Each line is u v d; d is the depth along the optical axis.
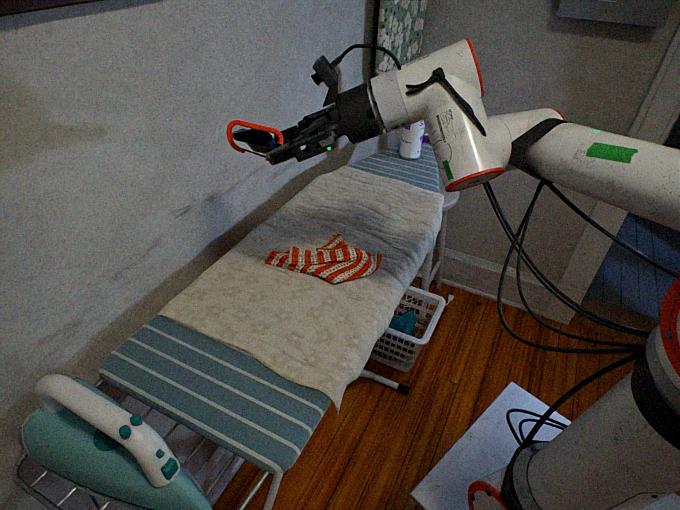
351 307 0.848
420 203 1.157
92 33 0.612
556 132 0.557
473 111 0.567
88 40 0.610
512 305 2.168
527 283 2.068
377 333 0.830
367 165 1.323
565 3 1.384
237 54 0.889
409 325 1.813
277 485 1.293
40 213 0.625
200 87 0.826
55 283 0.681
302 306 0.845
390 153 1.393
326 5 1.131
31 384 0.698
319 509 1.409
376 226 1.067
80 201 0.676
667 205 0.441
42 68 0.568
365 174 1.272
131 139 0.724
